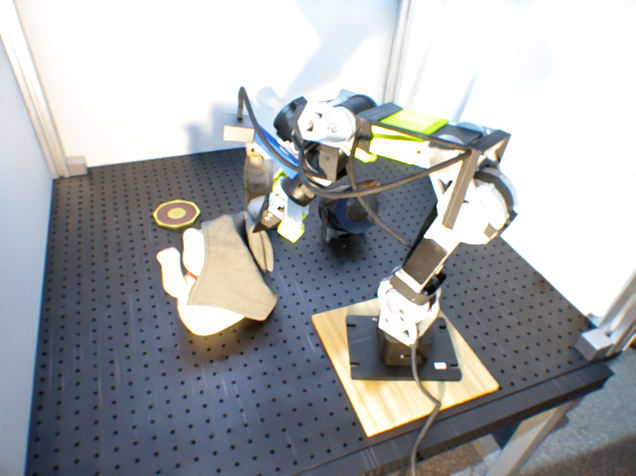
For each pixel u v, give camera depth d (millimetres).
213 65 1131
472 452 1398
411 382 721
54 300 823
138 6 995
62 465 604
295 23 1141
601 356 794
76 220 1002
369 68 1295
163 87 1120
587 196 819
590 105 779
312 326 812
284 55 1182
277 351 766
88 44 1004
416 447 648
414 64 1240
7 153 797
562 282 908
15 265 722
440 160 505
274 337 789
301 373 736
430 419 669
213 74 1145
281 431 659
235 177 1176
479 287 915
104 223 1000
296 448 641
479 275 943
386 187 475
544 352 798
